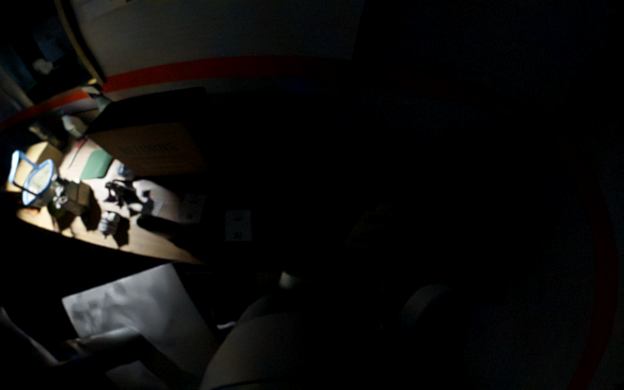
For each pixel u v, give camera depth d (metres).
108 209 0.439
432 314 0.070
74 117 0.466
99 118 0.305
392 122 0.670
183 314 0.341
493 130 0.630
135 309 0.324
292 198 0.505
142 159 0.405
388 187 1.235
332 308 0.090
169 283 0.369
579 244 0.401
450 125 0.646
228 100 0.562
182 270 0.415
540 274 0.527
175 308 0.344
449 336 0.067
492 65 0.363
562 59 0.242
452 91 0.491
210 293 0.827
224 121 0.605
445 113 0.591
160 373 0.249
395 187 1.229
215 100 0.558
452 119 0.614
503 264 0.731
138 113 0.380
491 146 0.729
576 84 0.298
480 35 0.281
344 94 0.558
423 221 0.888
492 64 0.359
